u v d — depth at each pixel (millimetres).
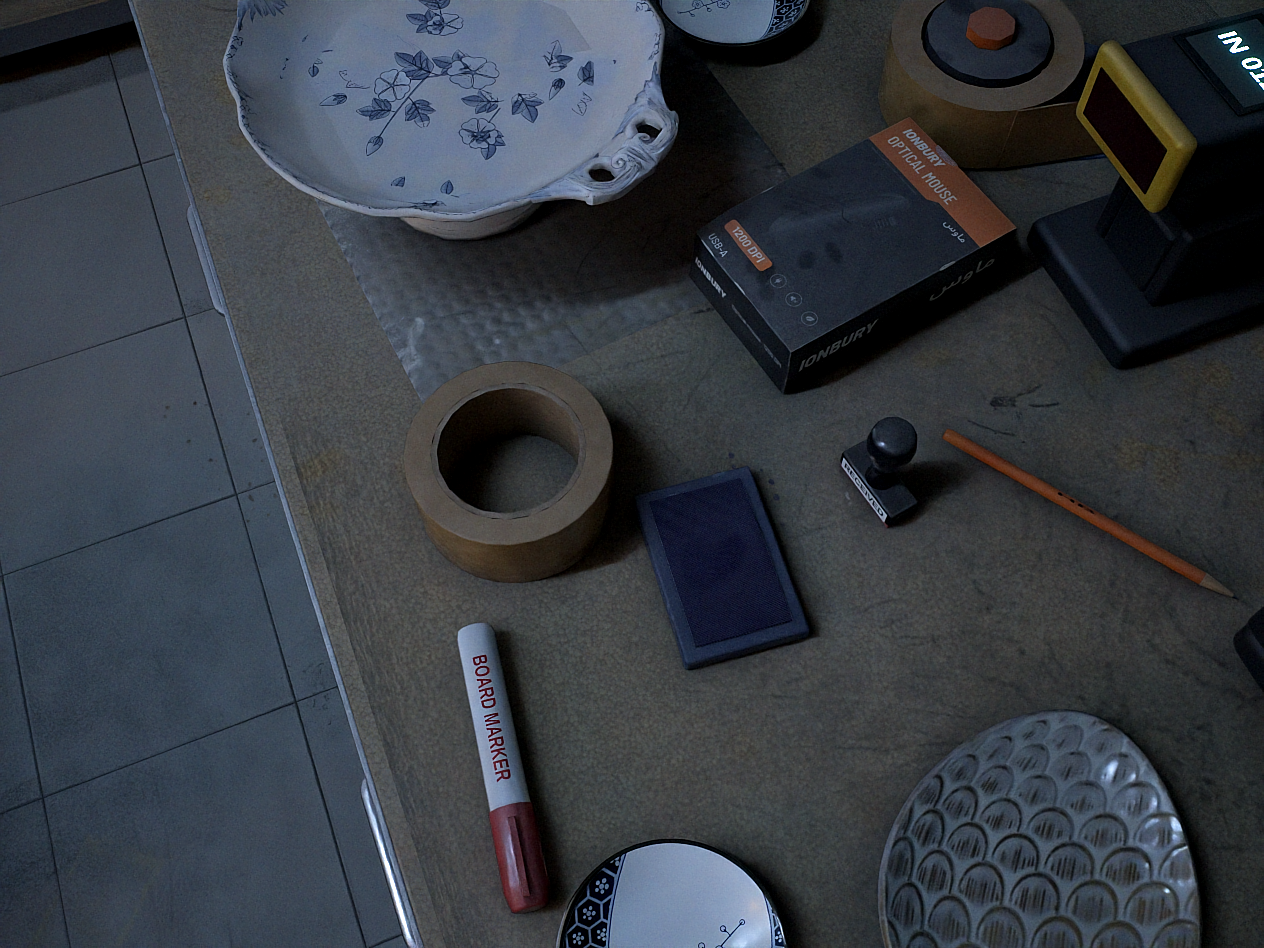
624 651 620
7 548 1598
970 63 722
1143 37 806
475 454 672
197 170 765
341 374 696
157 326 1754
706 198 750
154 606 1559
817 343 656
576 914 546
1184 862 550
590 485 609
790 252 675
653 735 600
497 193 655
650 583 636
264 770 1462
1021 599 630
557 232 740
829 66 798
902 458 605
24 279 1792
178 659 1526
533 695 610
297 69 696
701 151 767
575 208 748
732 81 793
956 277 689
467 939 559
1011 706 604
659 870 560
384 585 638
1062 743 579
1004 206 744
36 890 1404
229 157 770
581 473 612
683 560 628
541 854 561
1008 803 571
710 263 684
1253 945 553
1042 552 641
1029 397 684
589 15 711
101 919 1388
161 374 1715
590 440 620
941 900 552
